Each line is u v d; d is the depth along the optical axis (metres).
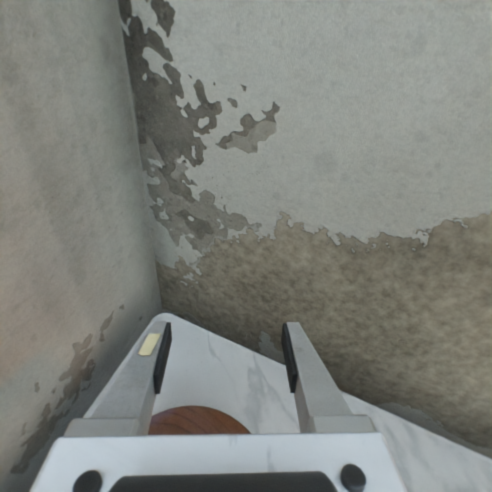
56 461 0.082
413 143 0.242
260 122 0.279
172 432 0.254
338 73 0.233
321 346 0.432
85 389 0.399
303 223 0.324
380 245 0.305
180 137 0.320
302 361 0.142
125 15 0.268
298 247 0.346
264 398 0.384
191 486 0.065
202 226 0.383
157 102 0.306
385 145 0.250
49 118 0.240
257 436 0.091
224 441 0.089
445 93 0.216
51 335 0.314
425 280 0.309
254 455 0.086
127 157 0.336
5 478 0.317
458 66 0.205
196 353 0.412
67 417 0.382
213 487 0.065
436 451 0.364
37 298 0.283
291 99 0.257
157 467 0.082
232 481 0.067
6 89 0.206
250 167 0.309
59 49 0.231
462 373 0.363
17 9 0.198
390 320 0.357
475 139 0.225
